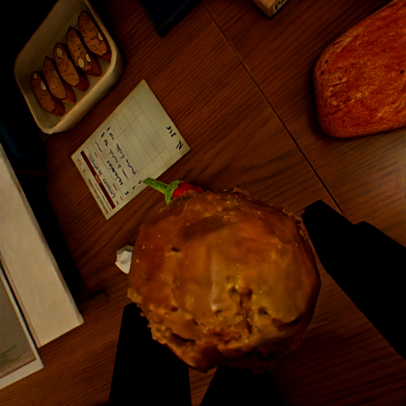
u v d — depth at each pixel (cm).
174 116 28.1
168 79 28.1
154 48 28.5
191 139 27.5
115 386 6.4
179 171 28.3
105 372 34.2
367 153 21.6
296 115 23.5
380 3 20.6
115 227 32.1
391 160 21.0
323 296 23.5
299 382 24.8
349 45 18.7
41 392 39.4
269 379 24.6
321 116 20.8
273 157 24.4
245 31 24.7
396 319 5.3
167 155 28.6
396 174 20.9
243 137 25.4
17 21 30.4
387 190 21.2
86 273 34.4
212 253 5.9
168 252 6.3
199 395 29.0
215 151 26.6
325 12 22.1
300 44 23.0
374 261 5.5
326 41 22.2
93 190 32.9
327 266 8.7
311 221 7.6
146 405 6.2
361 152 21.7
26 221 29.4
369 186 21.7
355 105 18.8
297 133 23.5
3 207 30.8
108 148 31.6
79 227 34.4
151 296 6.4
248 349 6.2
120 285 32.4
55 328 28.6
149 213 30.1
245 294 6.0
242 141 25.5
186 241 6.4
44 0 29.9
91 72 30.0
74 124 32.5
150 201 29.9
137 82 29.6
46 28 31.5
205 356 6.8
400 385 21.7
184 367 8.9
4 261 31.3
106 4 30.6
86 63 29.9
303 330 6.9
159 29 26.9
